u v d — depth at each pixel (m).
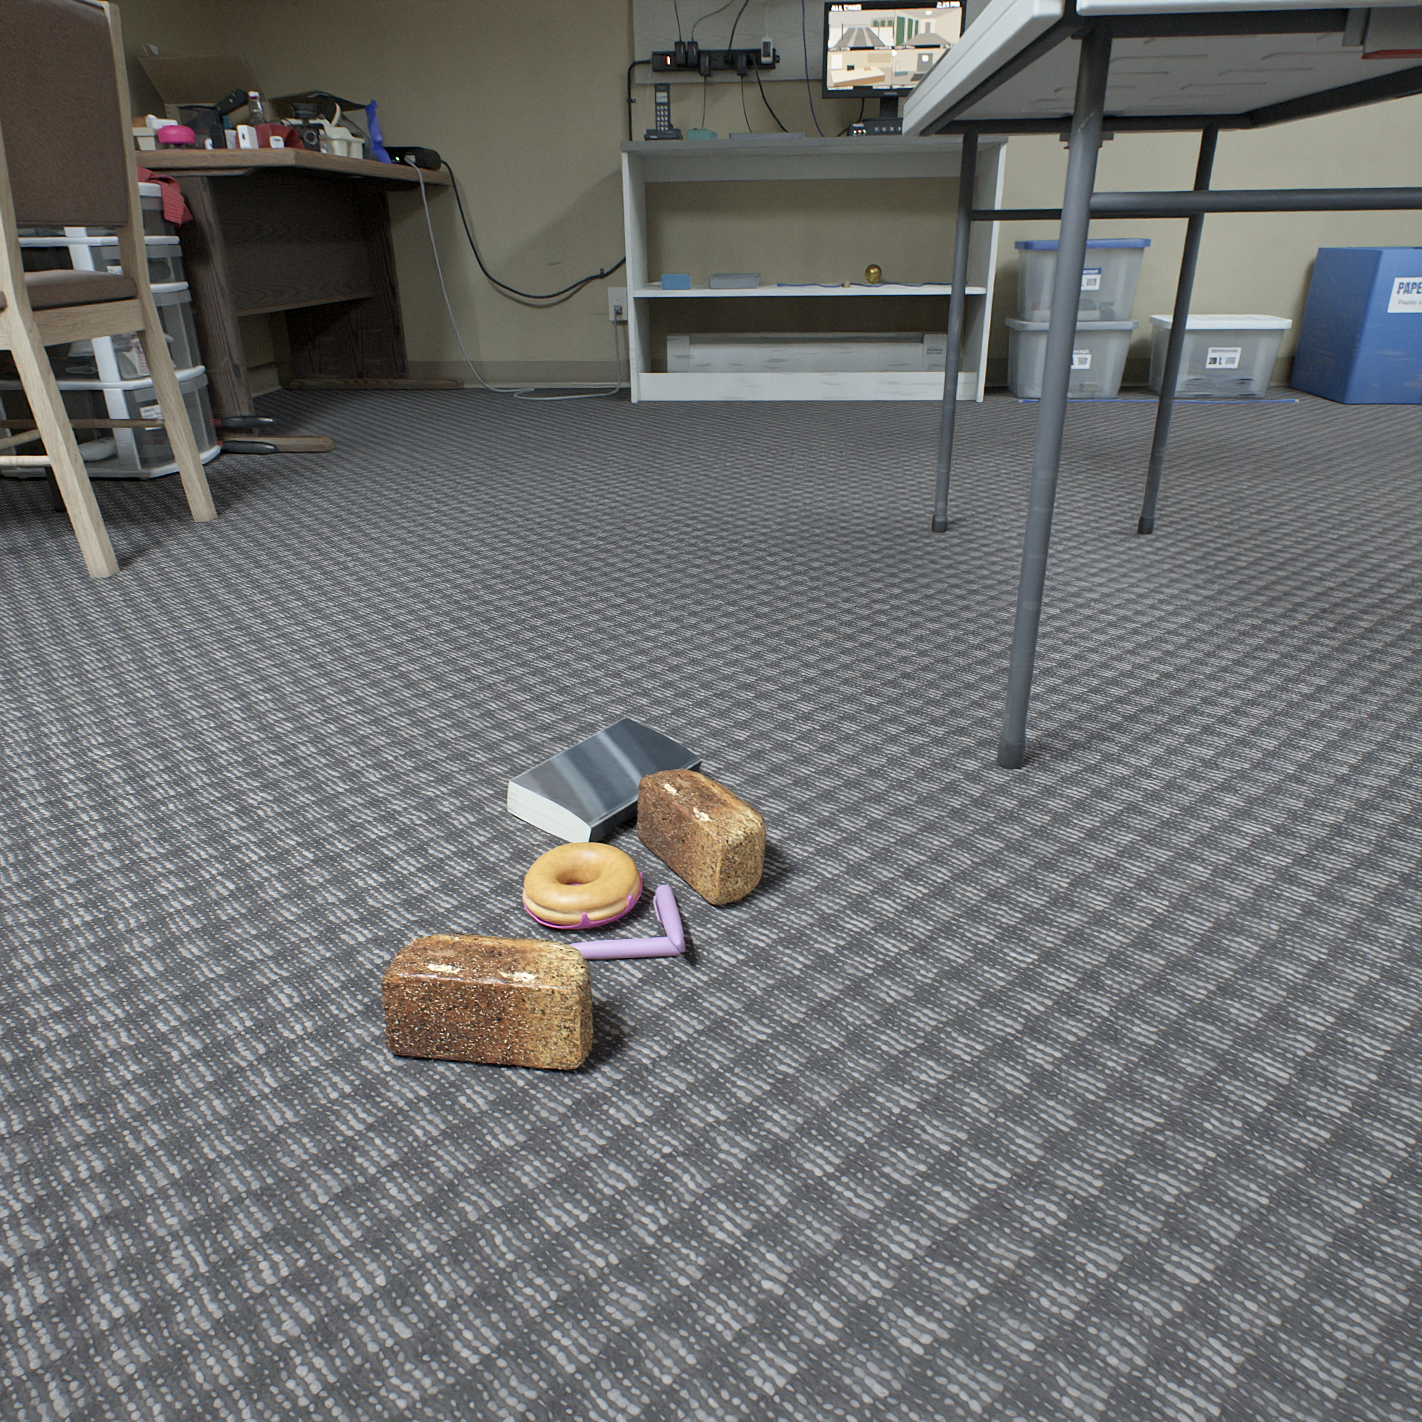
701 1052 0.768
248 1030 0.796
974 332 3.672
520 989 0.727
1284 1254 0.612
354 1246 0.624
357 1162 0.681
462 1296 0.594
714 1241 0.624
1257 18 0.865
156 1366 0.560
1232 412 3.325
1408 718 1.267
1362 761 1.168
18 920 0.928
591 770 1.082
